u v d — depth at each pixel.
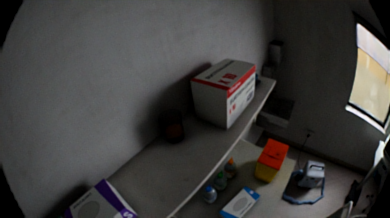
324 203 1.087
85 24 0.246
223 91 0.464
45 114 0.220
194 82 0.523
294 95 1.684
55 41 0.194
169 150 0.505
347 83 1.030
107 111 0.379
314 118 1.601
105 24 0.291
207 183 0.963
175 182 0.406
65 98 0.266
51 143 0.243
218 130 0.553
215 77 0.526
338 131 1.354
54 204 0.217
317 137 1.668
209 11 0.563
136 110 0.458
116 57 0.353
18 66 0.102
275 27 1.400
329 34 0.955
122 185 0.399
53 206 0.209
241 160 1.073
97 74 0.325
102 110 0.365
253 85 0.637
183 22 0.485
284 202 1.390
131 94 0.428
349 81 0.994
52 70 0.215
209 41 0.627
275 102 1.713
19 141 0.128
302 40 1.260
